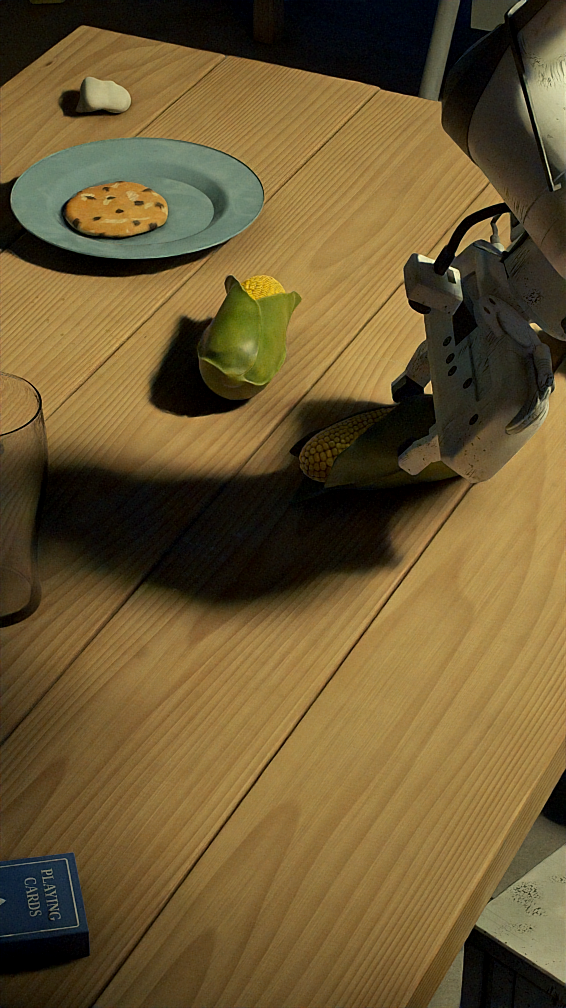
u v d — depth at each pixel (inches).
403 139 88.51
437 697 63.50
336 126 89.33
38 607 66.39
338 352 77.00
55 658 64.65
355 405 74.52
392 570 67.87
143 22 166.54
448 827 59.58
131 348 76.99
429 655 64.87
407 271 67.42
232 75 92.61
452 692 63.66
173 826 59.55
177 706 63.15
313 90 91.65
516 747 61.95
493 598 66.87
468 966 63.03
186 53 94.07
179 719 62.74
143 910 57.26
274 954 56.14
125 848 58.92
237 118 89.77
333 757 61.59
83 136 88.49
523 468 71.87
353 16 167.59
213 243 80.76
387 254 81.85
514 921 62.31
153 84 91.91
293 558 68.28
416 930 56.79
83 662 64.55
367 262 81.42
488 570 67.88
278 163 86.99
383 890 57.83
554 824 103.26
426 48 163.64
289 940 56.50
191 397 74.77
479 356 67.80
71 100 90.79
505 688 63.81
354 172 86.46
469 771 61.21
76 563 67.99
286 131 88.97
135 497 70.54
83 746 61.87
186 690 63.66
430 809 60.08
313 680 64.03
